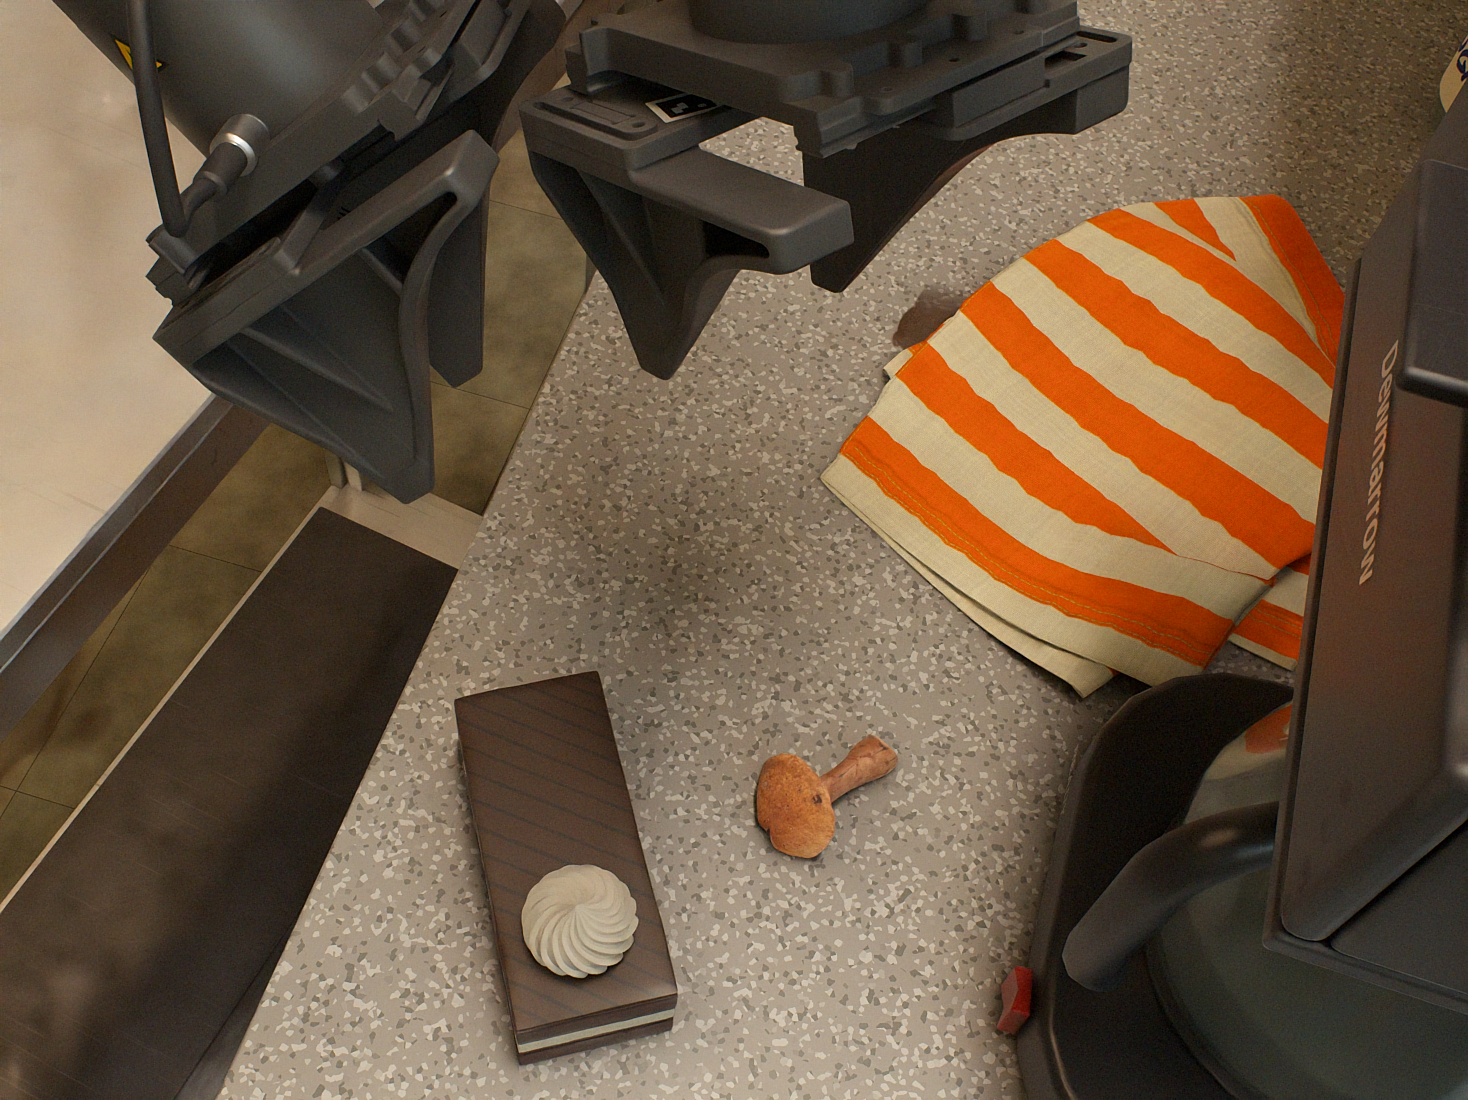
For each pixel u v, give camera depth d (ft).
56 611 2.007
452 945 1.754
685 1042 1.716
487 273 6.307
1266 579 2.051
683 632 2.004
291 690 4.299
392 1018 1.704
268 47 1.193
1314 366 2.209
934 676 1.999
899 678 1.993
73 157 2.357
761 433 2.192
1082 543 2.090
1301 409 2.142
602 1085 1.684
